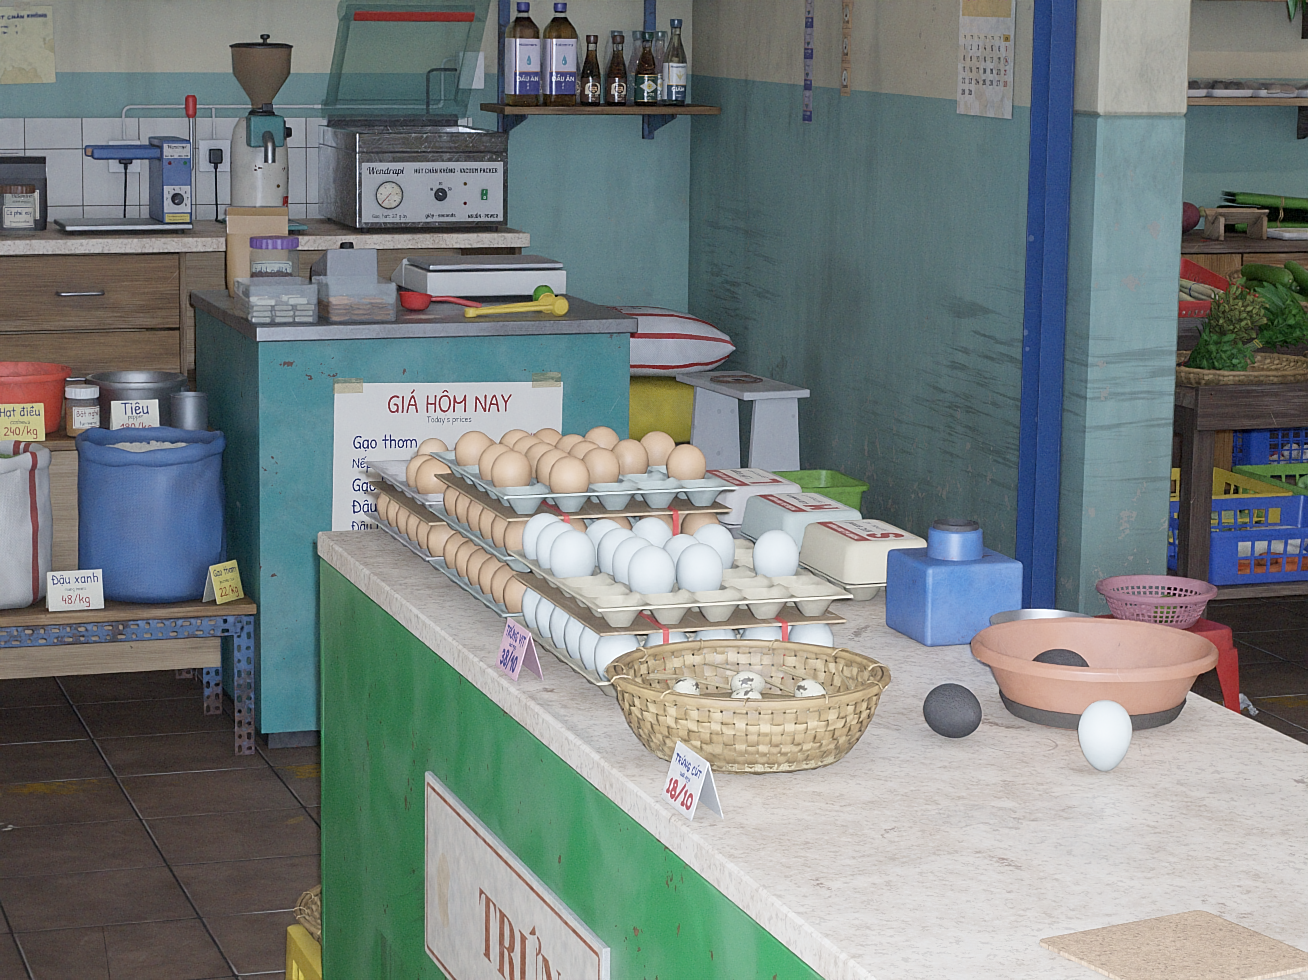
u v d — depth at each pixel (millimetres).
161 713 6148
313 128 8040
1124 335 6037
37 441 5942
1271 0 8649
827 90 7420
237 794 5545
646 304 8434
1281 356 6479
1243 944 2116
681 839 2413
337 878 3650
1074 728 2726
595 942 2624
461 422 5861
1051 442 6140
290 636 5820
